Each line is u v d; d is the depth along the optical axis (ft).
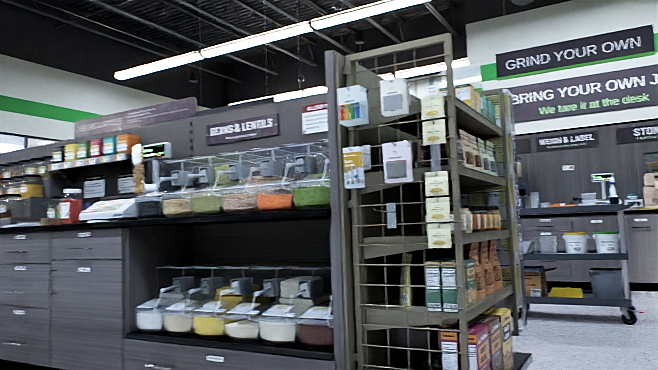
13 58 33.543
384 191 7.826
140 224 8.451
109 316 8.850
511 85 29.286
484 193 9.172
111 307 8.837
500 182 8.438
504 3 29.712
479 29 30.349
